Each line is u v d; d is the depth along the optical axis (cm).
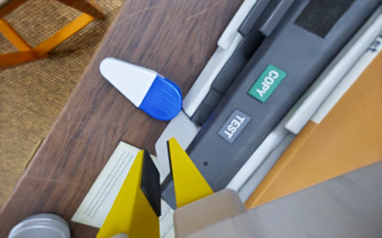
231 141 17.3
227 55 22.6
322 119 14.2
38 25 85.4
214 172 18.2
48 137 27.2
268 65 16.3
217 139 18.0
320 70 15.8
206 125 18.7
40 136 102.0
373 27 13.4
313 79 16.0
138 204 7.6
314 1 15.4
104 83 25.9
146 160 10.3
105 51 24.6
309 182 16.2
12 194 29.3
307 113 14.9
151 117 28.8
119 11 23.4
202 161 18.5
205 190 6.4
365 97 14.1
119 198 7.9
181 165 8.2
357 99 14.1
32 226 28.7
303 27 15.7
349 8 14.7
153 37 25.0
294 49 15.9
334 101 14.0
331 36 15.1
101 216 33.4
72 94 25.8
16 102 94.5
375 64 13.3
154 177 10.4
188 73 27.4
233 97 17.5
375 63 13.3
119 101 27.1
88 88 25.8
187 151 19.4
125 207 7.2
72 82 95.5
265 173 16.8
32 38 86.7
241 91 17.3
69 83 95.4
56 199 30.8
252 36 20.7
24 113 96.8
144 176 9.0
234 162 17.6
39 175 28.9
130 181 8.7
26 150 103.4
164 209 35.4
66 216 32.3
